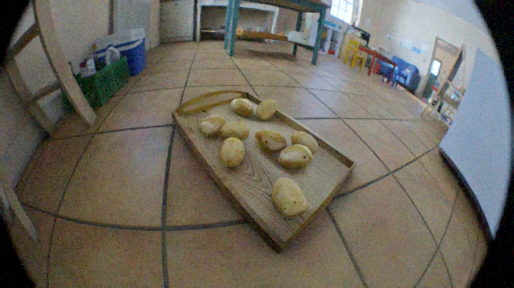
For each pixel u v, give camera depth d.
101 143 0.385
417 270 0.157
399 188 0.377
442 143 0.479
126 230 0.223
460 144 0.353
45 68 0.262
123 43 0.736
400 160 0.496
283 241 0.232
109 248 0.181
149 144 0.419
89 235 0.179
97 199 0.248
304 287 0.193
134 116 0.521
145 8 1.288
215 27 2.981
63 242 0.128
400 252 0.214
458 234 0.165
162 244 0.227
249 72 1.055
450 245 0.155
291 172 0.390
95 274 0.125
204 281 0.191
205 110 0.573
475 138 0.243
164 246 0.226
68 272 0.087
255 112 0.599
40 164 0.225
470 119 0.278
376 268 0.200
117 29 0.862
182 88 0.746
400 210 0.311
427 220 0.265
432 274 0.121
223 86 0.802
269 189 0.345
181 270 0.198
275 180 0.366
